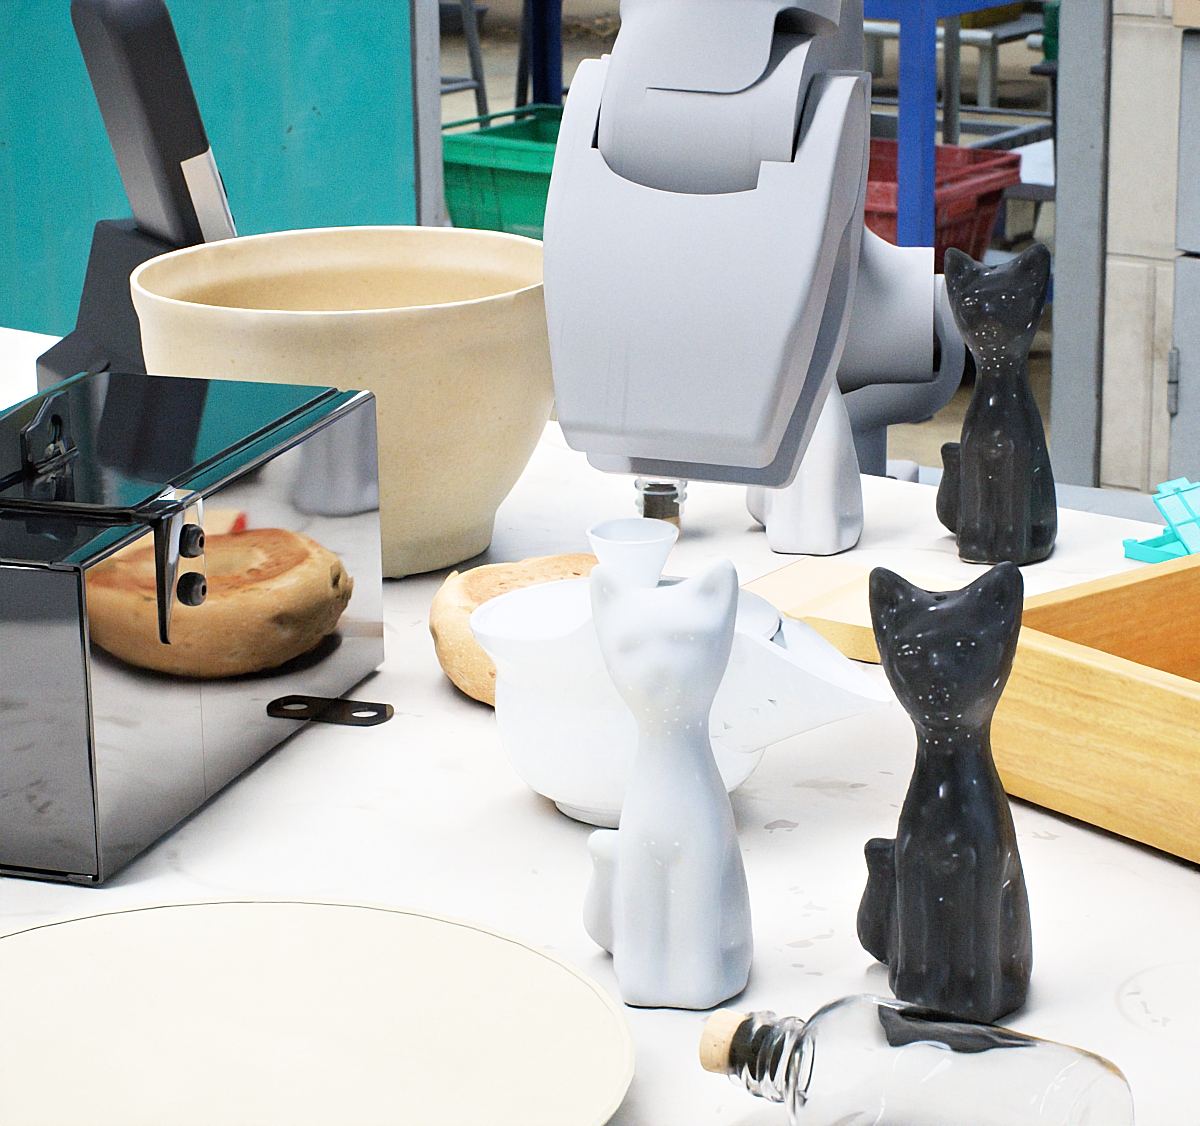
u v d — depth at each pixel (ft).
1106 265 10.688
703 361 3.193
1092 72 10.538
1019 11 23.299
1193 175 8.756
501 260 4.310
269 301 4.355
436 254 4.362
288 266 4.360
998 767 3.330
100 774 3.130
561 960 2.809
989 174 15.311
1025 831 3.262
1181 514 4.100
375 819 3.321
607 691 3.178
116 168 11.116
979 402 4.094
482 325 3.936
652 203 3.229
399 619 3.944
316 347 3.891
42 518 3.217
